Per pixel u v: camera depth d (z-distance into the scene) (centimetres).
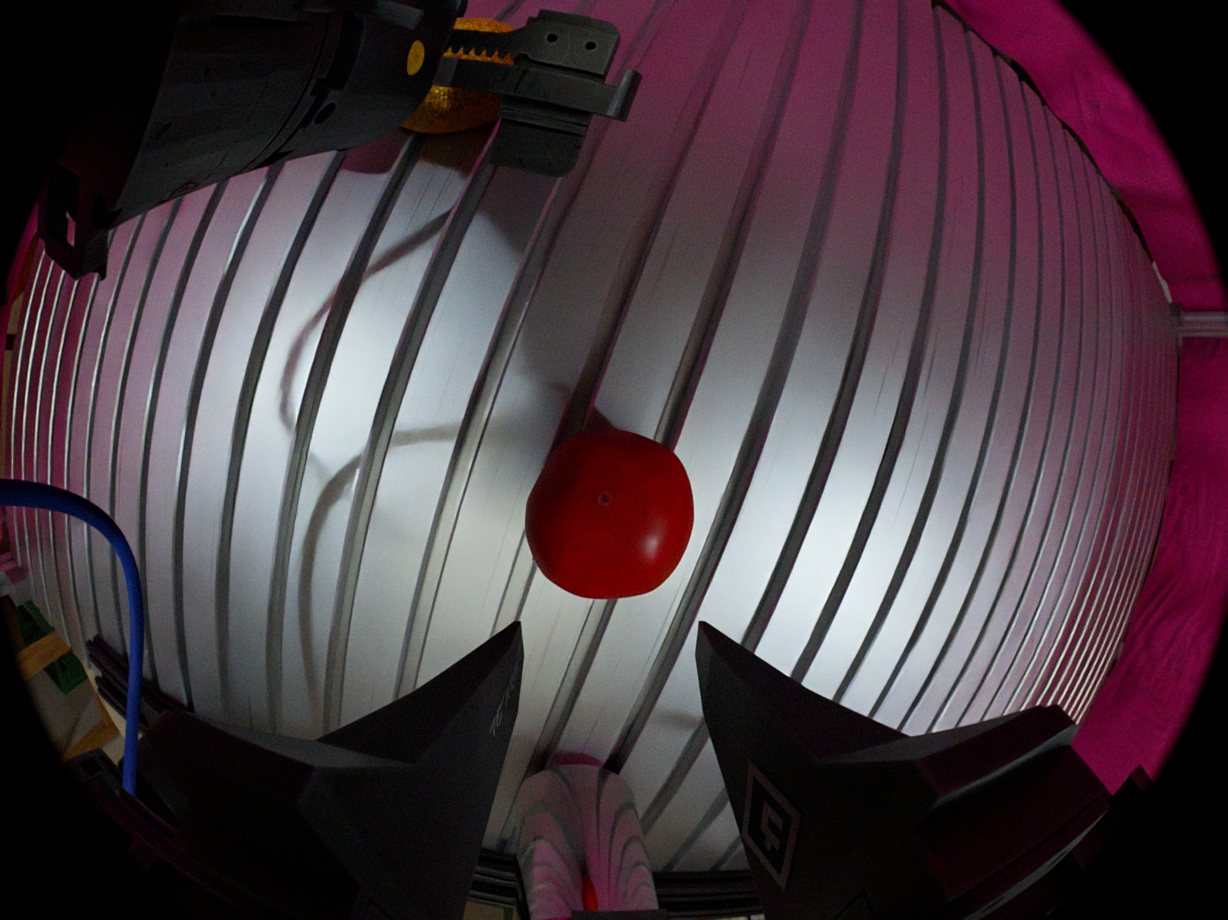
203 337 18.1
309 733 21.0
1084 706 32.7
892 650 24.6
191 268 18.1
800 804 5.3
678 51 19.3
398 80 8.5
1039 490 25.2
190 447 19.4
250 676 20.3
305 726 21.0
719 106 19.9
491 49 10.6
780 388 22.0
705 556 23.6
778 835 5.6
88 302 15.8
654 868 24.9
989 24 18.6
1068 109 20.5
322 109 7.0
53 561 16.7
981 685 27.0
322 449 19.7
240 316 18.3
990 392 23.6
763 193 20.7
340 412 19.6
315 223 18.4
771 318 21.4
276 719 21.9
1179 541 27.6
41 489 5.3
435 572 22.1
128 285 16.6
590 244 20.2
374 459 21.2
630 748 23.3
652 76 19.4
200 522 19.1
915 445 23.2
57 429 16.2
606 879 14.1
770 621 23.2
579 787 20.2
